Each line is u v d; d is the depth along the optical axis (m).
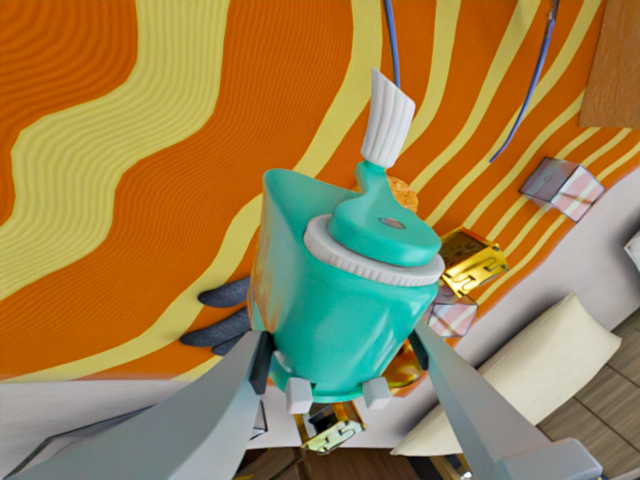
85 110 0.289
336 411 0.521
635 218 0.706
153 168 0.303
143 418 0.072
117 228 0.317
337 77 0.313
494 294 0.626
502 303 0.661
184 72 0.290
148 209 0.314
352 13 0.309
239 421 0.078
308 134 0.319
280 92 0.304
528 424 0.080
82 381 0.392
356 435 0.702
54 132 0.291
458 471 1.232
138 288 0.344
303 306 0.090
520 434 0.076
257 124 0.306
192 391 0.079
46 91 0.285
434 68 0.341
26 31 0.278
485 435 0.075
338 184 0.355
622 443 0.924
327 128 0.323
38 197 0.304
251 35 0.294
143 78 0.288
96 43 0.282
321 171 0.339
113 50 0.283
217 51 0.291
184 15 0.286
